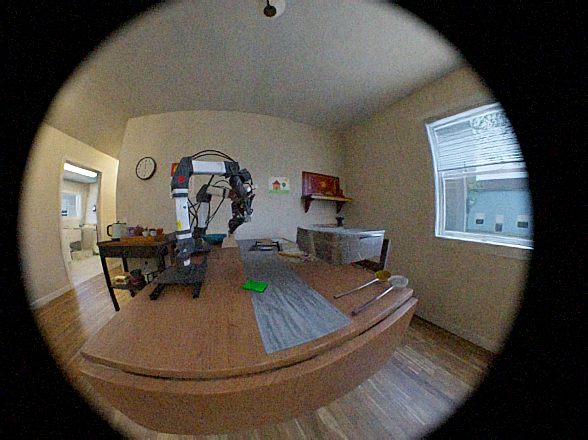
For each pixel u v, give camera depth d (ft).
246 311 1.078
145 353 0.460
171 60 1.651
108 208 5.679
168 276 1.431
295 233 5.903
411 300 1.046
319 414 1.107
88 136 2.626
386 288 1.262
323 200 6.183
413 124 2.685
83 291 2.772
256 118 4.897
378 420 0.711
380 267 1.896
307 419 1.047
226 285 1.540
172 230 4.427
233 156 4.839
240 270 2.042
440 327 2.001
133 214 3.843
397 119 3.170
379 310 0.931
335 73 2.557
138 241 3.025
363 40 1.247
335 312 1.015
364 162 5.171
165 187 4.185
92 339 0.334
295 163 5.611
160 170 4.037
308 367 0.607
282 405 0.570
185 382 0.429
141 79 1.800
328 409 1.170
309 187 5.837
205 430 0.408
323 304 1.152
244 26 1.219
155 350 0.511
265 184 5.325
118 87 1.595
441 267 2.425
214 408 0.417
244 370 0.549
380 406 0.937
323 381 0.644
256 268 2.136
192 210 4.603
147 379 0.353
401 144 3.351
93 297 2.789
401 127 3.140
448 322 1.832
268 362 0.591
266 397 0.510
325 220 6.311
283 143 5.365
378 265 1.943
